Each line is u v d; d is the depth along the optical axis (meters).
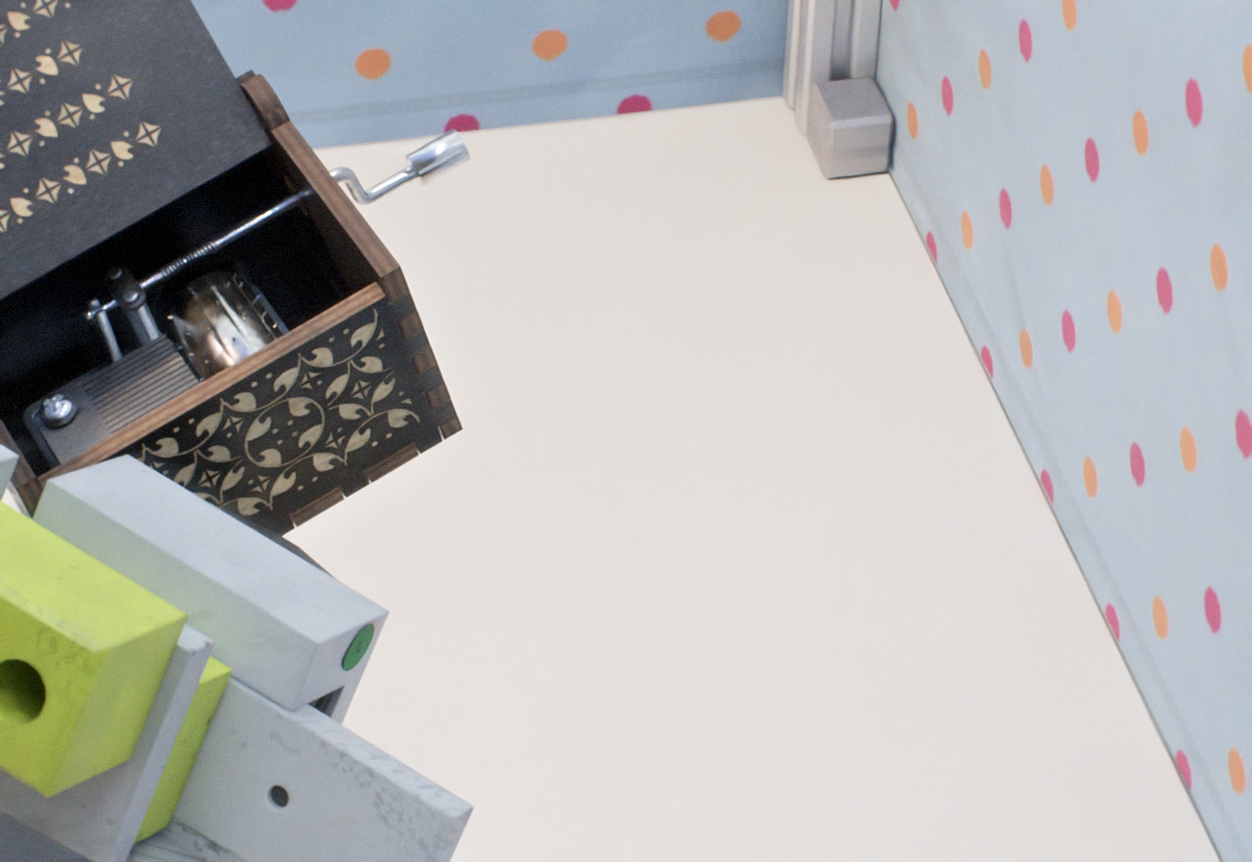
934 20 0.877
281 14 0.904
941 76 0.877
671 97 0.947
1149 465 0.763
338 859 0.443
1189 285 0.725
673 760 0.766
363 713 0.774
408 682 0.782
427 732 0.770
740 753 0.768
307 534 0.818
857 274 0.897
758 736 0.772
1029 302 0.830
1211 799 0.750
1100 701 0.783
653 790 0.759
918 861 0.745
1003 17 0.823
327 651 0.444
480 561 0.812
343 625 0.448
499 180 0.923
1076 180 0.787
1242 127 0.686
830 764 0.766
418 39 0.918
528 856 0.743
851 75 0.932
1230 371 0.709
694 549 0.817
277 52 0.911
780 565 0.814
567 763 0.764
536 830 0.749
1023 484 0.837
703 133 0.942
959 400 0.860
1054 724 0.777
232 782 0.447
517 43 0.925
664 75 0.942
